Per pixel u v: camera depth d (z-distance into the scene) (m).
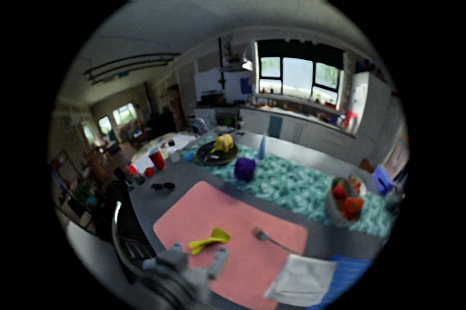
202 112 2.382
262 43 1.142
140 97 4.101
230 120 1.983
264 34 0.988
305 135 1.315
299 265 0.117
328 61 0.663
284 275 0.106
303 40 0.643
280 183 0.391
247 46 1.337
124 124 3.789
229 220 0.286
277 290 0.072
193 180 0.443
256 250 0.196
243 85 1.973
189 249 0.202
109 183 1.380
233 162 0.530
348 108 0.848
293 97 1.592
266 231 0.241
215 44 1.577
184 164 0.541
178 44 1.411
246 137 0.757
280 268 0.133
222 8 0.444
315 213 0.243
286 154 0.553
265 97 1.852
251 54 1.430
